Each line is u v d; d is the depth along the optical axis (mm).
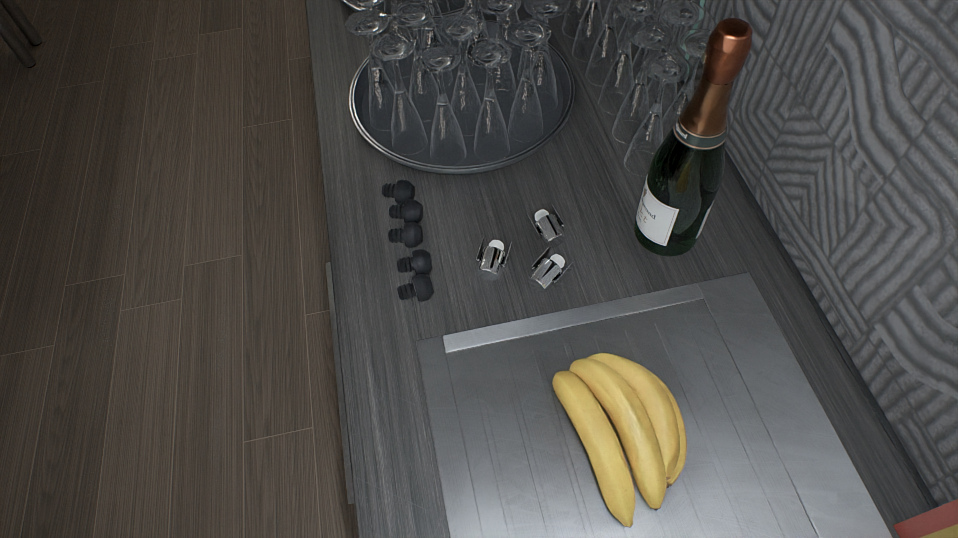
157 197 2149
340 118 1026
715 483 684
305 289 1919
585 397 649
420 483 696
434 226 895
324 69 1097
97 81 2506
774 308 802
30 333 1866
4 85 2516
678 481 687
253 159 2232
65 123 2375
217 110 2383
